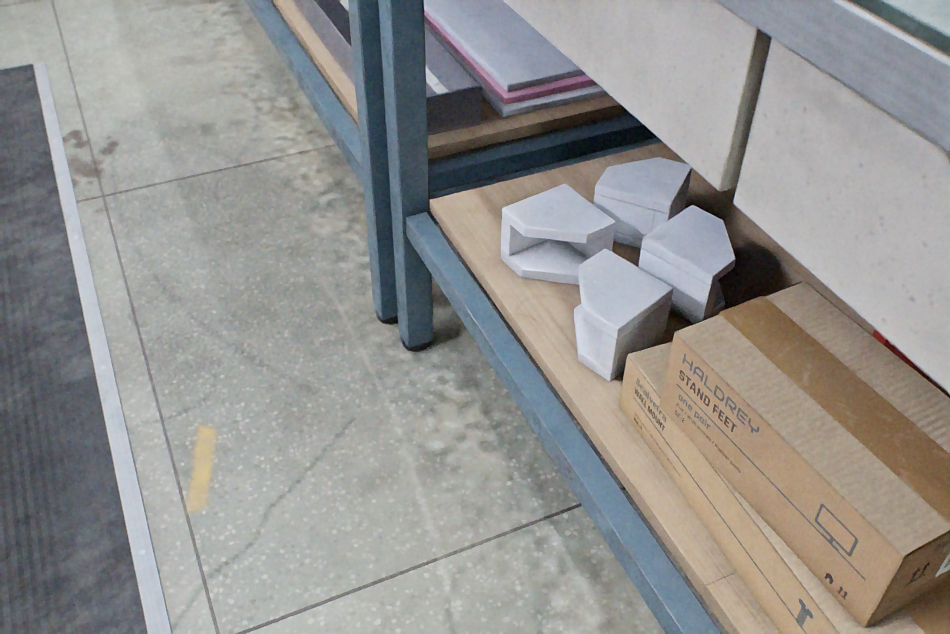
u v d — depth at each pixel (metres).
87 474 1.159
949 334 0.409
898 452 0.657
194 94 1.892
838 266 0.463
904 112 0.364
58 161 1.695
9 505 1.124
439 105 1.256
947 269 0.400
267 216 1.577
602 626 1.012
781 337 0.745
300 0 1.554
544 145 1.298
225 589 1.042
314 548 1.084
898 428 0.674
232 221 1.565
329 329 1.366
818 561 0.675
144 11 2.189
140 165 1.692
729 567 0.770
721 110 0.516
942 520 0.614
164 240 1.524
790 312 0.770
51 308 1.393
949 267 0.399
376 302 1.363
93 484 1.149
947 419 0.682
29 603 1.025
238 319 1.381
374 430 1.220
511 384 0.966
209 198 1.615
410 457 1.187
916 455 0.655
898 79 0.362
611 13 0.594
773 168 0.488
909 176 0.406
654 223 1.061
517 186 1.189
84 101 1.867
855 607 0.653
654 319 0.931
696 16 0.514
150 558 1.069
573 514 1.122
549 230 1.000
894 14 0.364
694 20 0.516
